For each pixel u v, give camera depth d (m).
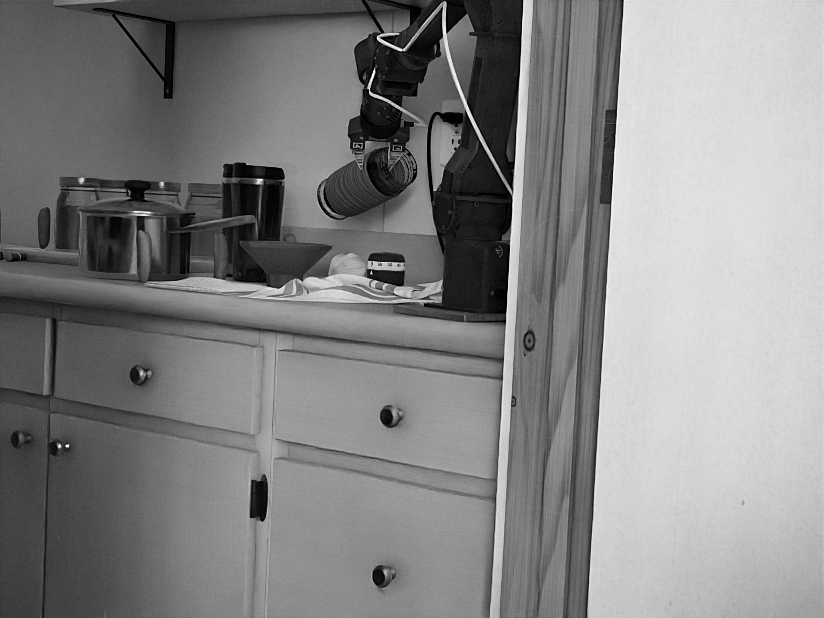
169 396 1.916
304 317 1.711
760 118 1.169
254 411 1.826
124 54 2.762
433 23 1.740
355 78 2.412
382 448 1.694
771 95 1.163
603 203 1.310
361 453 1.714
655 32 1.225
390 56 1.827
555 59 1.337
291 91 2.501
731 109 1.185
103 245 2.041
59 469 2.062
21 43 2.954
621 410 1.257
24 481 2.112
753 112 1.173
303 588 1.779
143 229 2.038
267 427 1.834
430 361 1.670
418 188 2.338
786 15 1.153
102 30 2.799
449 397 1.632
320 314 1.697
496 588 1.402
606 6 1.303
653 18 1.226
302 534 1.777
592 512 1.328
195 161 2.653
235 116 2.586
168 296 1.857
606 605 1.272
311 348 1.783
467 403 1.616
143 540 1.957
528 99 1.357
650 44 1.228
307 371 1.763
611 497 1.266
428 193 2.325
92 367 2.011
